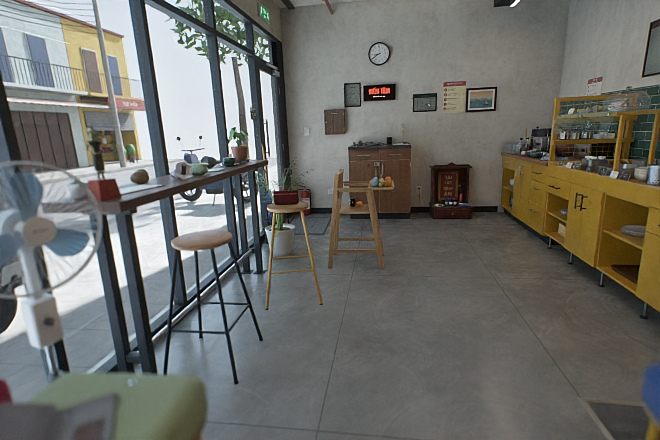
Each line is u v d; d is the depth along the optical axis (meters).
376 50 5.238
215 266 1.951
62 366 1.740
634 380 1.909
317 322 2.583
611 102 3.906
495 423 1.666
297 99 5.576
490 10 4.941
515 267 3.412
